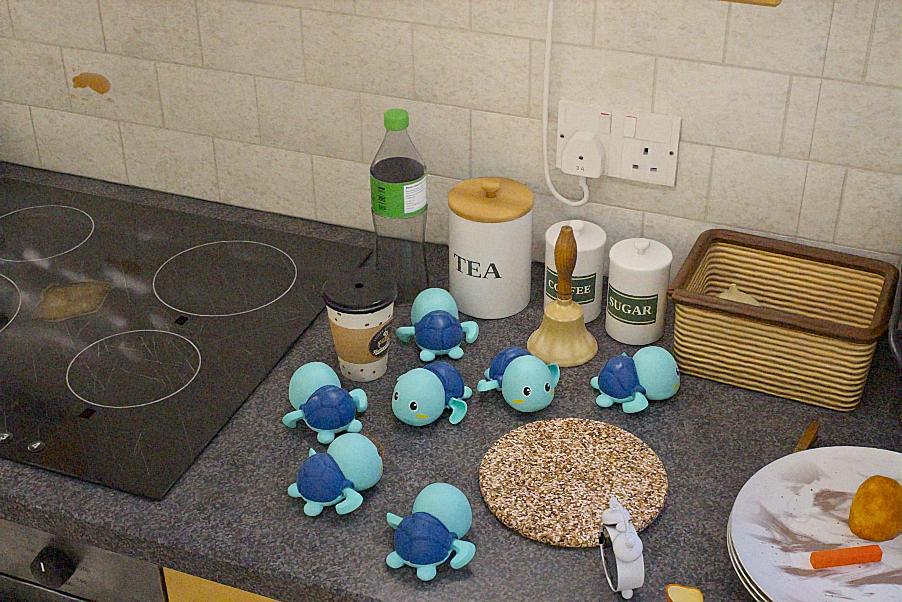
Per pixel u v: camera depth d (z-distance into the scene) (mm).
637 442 1326
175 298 1573
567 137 1524
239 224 1726
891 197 1425
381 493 1279
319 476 1241
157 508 1264
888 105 1372
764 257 1479
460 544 1185
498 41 1502
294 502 1269
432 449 1336
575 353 1456
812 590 1133
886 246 1457
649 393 1381
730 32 1394
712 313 1377
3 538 1359
